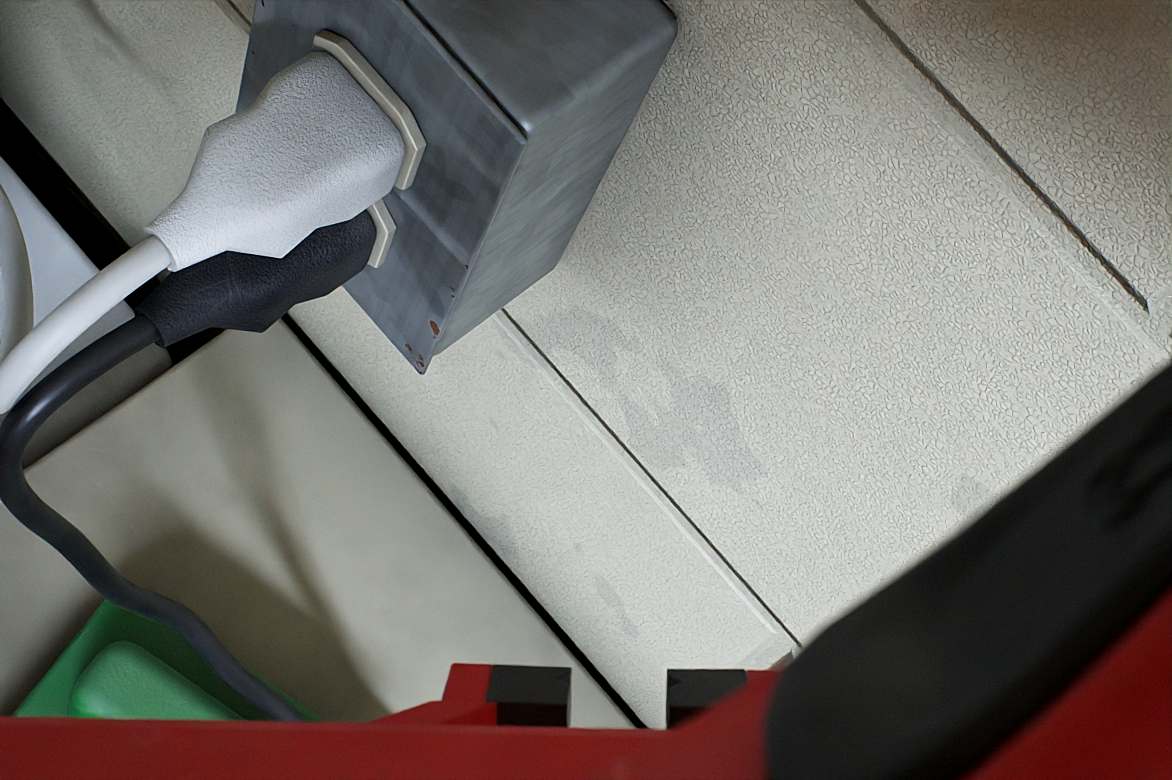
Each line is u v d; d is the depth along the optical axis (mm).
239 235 440
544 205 477
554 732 210
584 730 211
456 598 677
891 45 397
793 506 527
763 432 517
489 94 424
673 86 459
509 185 443
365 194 452
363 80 447
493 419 632
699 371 523
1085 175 379
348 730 208
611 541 620
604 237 519
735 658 604
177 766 199
